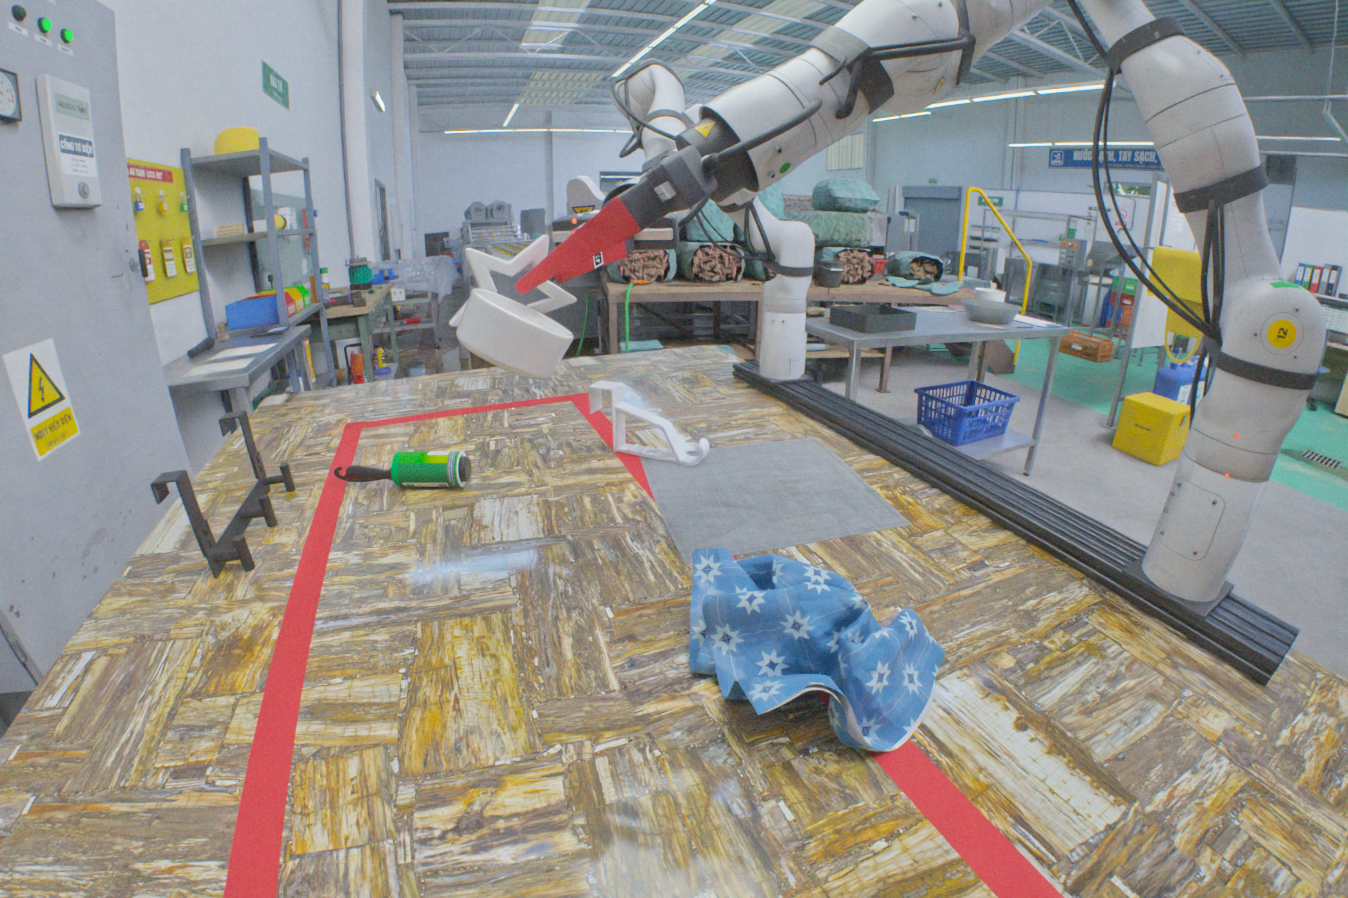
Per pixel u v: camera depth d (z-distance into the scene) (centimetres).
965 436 261.1
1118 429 307.4
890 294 390.1
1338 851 20.8
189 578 53.5
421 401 115.4
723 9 1020.6
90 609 75.6
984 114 1378.1
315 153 384.4
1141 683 39.2
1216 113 32.9
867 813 32.1
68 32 67.9
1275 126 706.7
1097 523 60.3
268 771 32.7
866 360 512.4
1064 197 783.9
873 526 67.9
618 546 64.7
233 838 27.2
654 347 386.4
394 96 983.0
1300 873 20.6
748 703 42.4
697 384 125.7
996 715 38.8
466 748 37.4
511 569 59.9
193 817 27.9
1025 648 45.6
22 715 31.4
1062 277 618.1
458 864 28.6
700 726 40.3
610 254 46.9
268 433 97.7
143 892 22.1
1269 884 20.7
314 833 28.9
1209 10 616.8
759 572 52.1
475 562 60.9
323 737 36.6
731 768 36.4
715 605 45.5
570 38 1205.4
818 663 42.8
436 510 71.7
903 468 83.5
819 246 421.6
